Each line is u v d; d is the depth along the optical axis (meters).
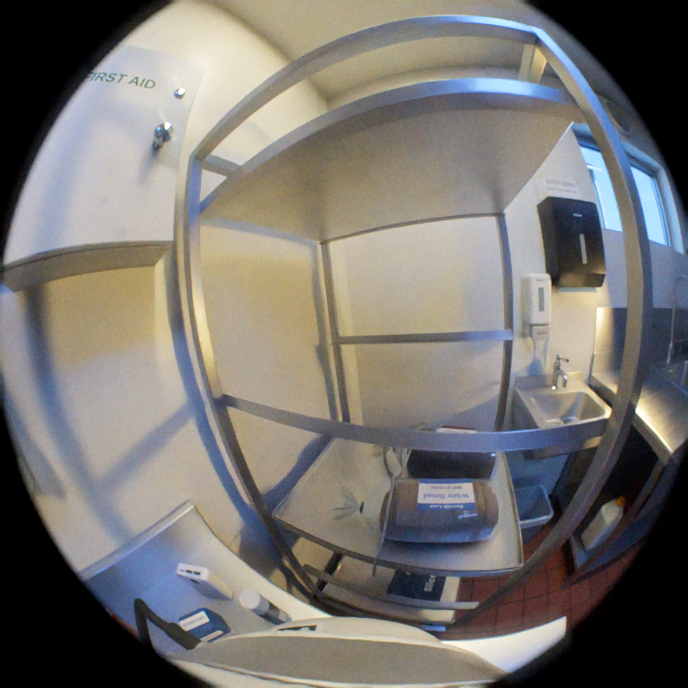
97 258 0.125
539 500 0.609
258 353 0.496
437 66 0.520
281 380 0.568
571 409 0.546
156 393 0.256
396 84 0.653
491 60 0.346
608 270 0.431
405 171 0.267
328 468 0.565
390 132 0.177
